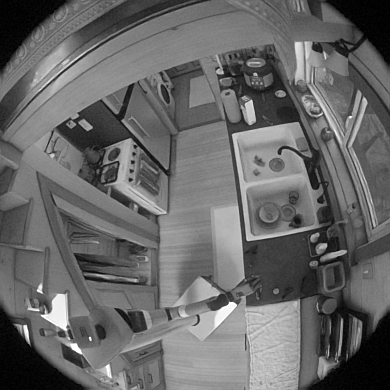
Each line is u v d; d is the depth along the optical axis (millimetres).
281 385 728
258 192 1441
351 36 363
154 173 2294
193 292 1777
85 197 1459
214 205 2411
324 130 1010
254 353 918
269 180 1333
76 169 2078
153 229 2400
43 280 900
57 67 407
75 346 1023
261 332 978
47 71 408
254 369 860
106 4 271
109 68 539
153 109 2603
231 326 1766
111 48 459
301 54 1045
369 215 750
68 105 645
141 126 1978
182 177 2724
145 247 2370
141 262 2357
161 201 2453
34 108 591
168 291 2149
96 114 1691
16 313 894
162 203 2468
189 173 2713
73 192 1342
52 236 1075
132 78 592
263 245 1186
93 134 1935
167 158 2643
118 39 436
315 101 1160
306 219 1308
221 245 2178
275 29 233
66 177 1291
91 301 1220
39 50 326
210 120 2982
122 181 1796
